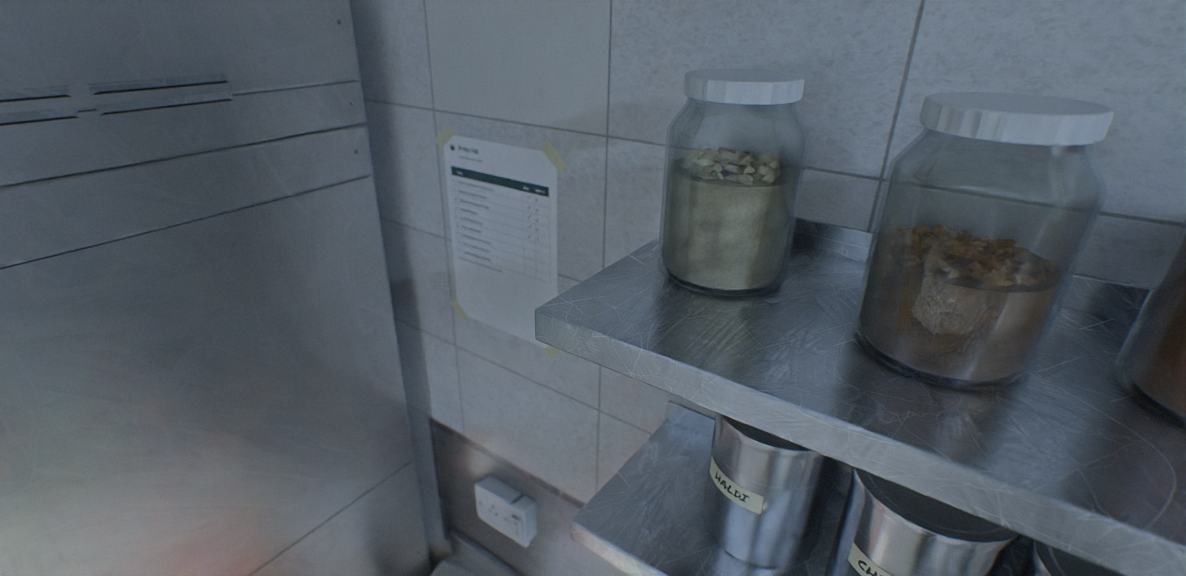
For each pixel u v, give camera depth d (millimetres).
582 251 786
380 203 1019
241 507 866
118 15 604
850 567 510
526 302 884
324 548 1017
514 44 733
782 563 582
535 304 874
